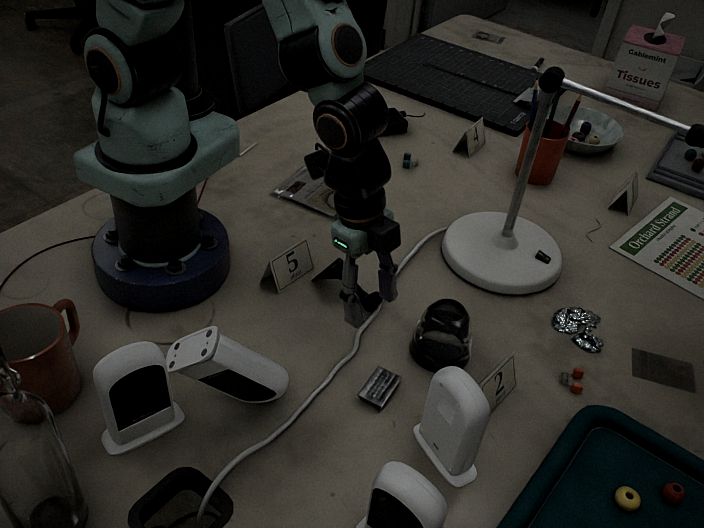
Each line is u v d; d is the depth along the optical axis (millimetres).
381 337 812
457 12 3449
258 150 1117
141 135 688
